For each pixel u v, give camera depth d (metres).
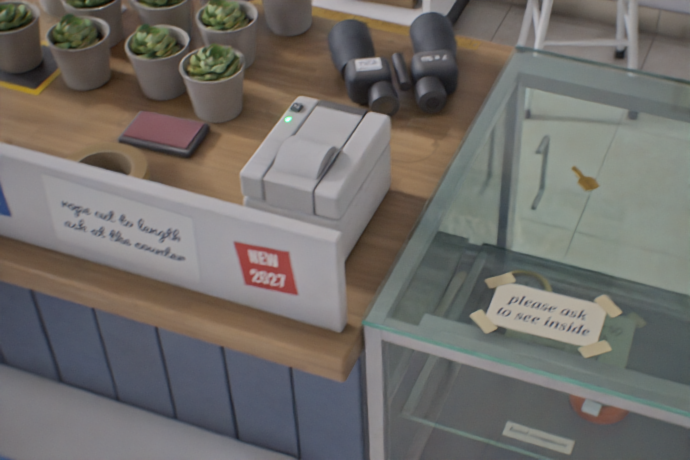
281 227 1.269
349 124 1.445
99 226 1.386
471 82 1.723
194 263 1.365
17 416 1.624
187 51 1.665
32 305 1.561
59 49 1.647
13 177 1.385
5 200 1.421
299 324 1.364
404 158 1.591
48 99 1.692
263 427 1.554
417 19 1.740
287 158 1.377
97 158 1.532
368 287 1.409
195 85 1.598
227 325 1.363
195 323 1.375
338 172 1.376
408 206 1.518
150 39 1.634
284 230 1.268
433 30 1.708
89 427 1.610
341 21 1.725
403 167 1.577
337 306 1.321
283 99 1.692
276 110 1.672
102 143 1.540
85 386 1.655
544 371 1.275
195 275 1.380
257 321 1.367
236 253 1.325
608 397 1.269
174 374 1.545
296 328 1.359
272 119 1.656
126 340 1.534
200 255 1.352
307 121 1.450
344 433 1.491
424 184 1.551
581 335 1.312
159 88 1.671
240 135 1.629
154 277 1.414
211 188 1.545
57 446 1.586
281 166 1.377
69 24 1.661
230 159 1.590
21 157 1.358
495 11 3.555
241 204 1.521
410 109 1.674
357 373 1.396
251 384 1.496
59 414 1.627
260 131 1.636
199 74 1.618
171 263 1.382
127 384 1.608
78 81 1.693
